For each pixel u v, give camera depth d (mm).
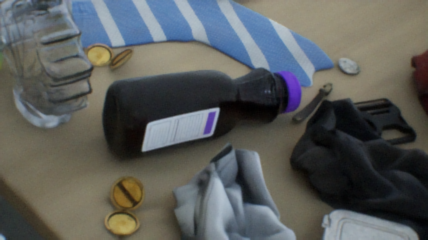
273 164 929
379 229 844
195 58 1033
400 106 1022
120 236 830
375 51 1089
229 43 1054
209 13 1090
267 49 1055
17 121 923
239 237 802
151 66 1013
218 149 934
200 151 928
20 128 917
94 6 1070
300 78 1028
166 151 921
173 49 1039
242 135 953
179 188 839
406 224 857
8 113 930
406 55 1092
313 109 994
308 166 890
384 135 983
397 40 1111
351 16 1134
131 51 998
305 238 864
